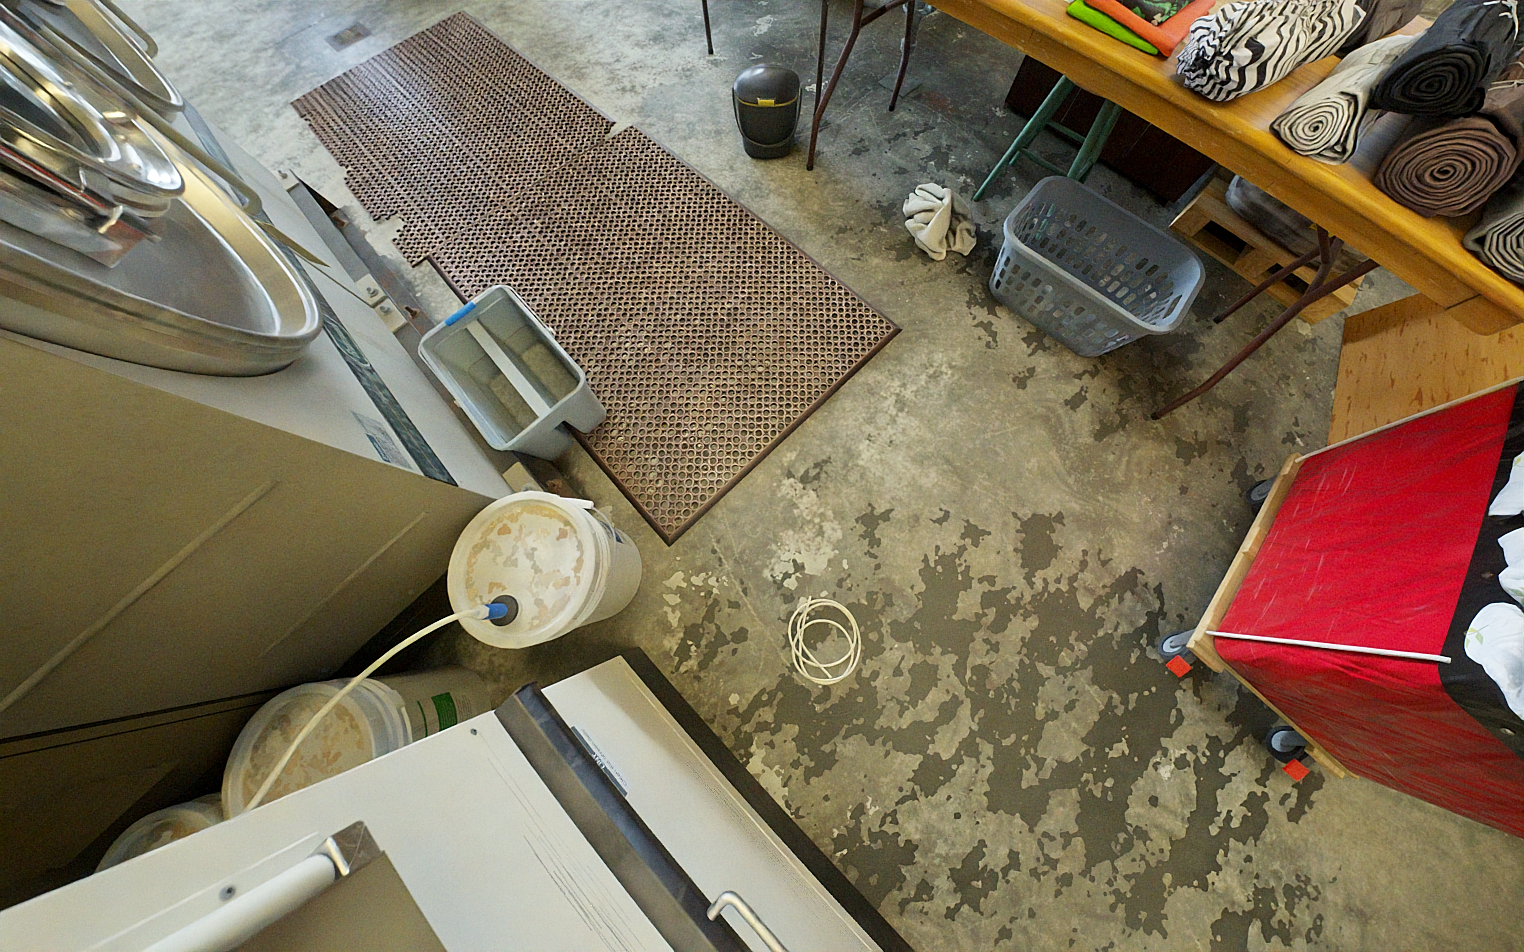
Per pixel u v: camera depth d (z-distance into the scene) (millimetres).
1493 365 999
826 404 1326
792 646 1095
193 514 461
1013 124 1752
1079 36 733
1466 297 610
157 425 385
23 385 300
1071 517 1210
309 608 691
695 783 766
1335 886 906
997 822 972
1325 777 983
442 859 334
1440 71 486
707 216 1560
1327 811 958
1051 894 921
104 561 418
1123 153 1581
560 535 843
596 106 1791
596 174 1637
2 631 381
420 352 1165
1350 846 932
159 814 663
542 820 445
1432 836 930
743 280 1467
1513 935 853
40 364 301
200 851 226
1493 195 615
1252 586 940
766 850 765
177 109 837
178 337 387
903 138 1716
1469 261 568
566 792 492
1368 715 680
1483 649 502
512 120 1753
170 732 625
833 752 1025
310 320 645
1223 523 1200
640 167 1659
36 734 465
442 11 2074
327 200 1560
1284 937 877
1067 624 1116
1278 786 980
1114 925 898
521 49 1943
